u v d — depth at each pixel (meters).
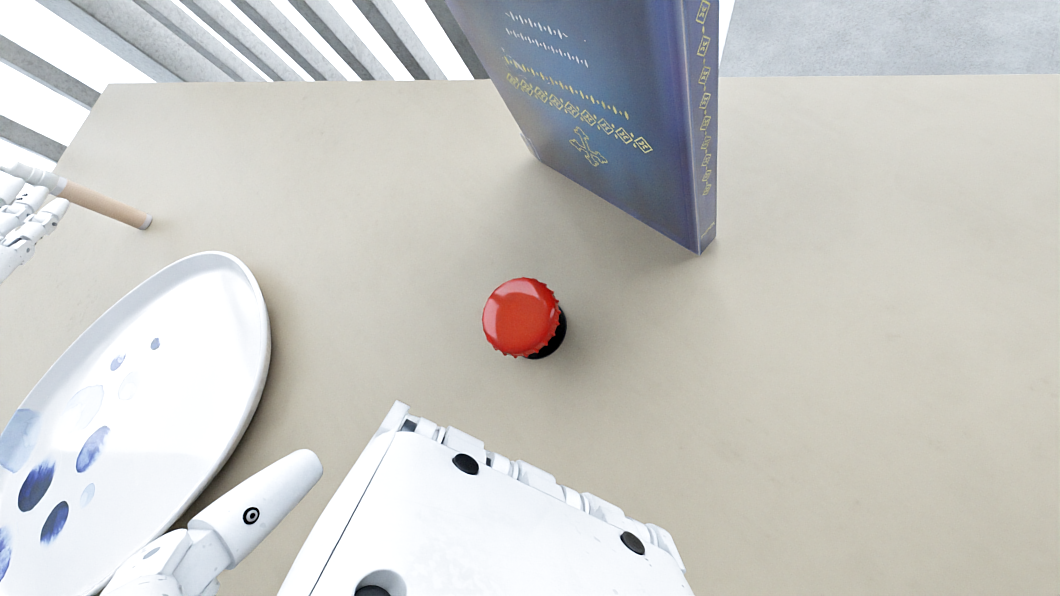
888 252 0.221
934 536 0.182
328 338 0.339
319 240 0.380
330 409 0.316
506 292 0.254
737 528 0.207
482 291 0.302
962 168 0.221
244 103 0.503
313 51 0.731
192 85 0.566
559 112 0.223
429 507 0.070
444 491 0.076
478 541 0.069
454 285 0.312
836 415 0.207
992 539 0.175
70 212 0.574
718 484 0.215
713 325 0.240
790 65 1.232
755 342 0.230
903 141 0.236
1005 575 0.171
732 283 0.244
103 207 0.454
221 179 0.468
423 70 0.661
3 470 0.419
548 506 0.091
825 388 0.212
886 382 0.204
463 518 0.072
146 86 0.618
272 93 0.488
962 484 0.184
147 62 0.818
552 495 0.097
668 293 0.255
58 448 0.405
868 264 0.223
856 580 0.186
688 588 0.090
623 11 0.129
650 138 0.181
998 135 0.220
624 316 0.260
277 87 0.488
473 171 0.341
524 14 0.169
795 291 0.231
